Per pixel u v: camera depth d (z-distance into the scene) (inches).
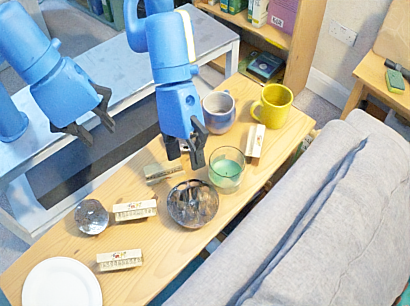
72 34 87.05
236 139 33.76
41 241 27.85
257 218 26.42
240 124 34.82
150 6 39.11
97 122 39.57
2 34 15.78
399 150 25.76
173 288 41.54
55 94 20.08
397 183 24.80
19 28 16.26
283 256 22.32
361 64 43.69
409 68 41.80
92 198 30.40
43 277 25.50
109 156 49.27
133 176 31.67
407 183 25.44
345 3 51.33
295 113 35.51
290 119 35.05
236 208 29.55
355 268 22.12
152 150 33.29
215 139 33.83
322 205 24.23
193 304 22.63
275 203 27.02
